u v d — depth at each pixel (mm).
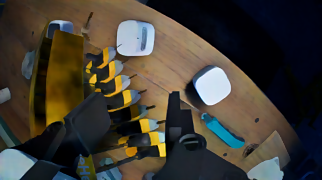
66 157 61
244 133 307
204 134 321
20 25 288
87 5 256
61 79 164
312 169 234
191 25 1032
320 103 577
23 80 356
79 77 190
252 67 1056
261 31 932
